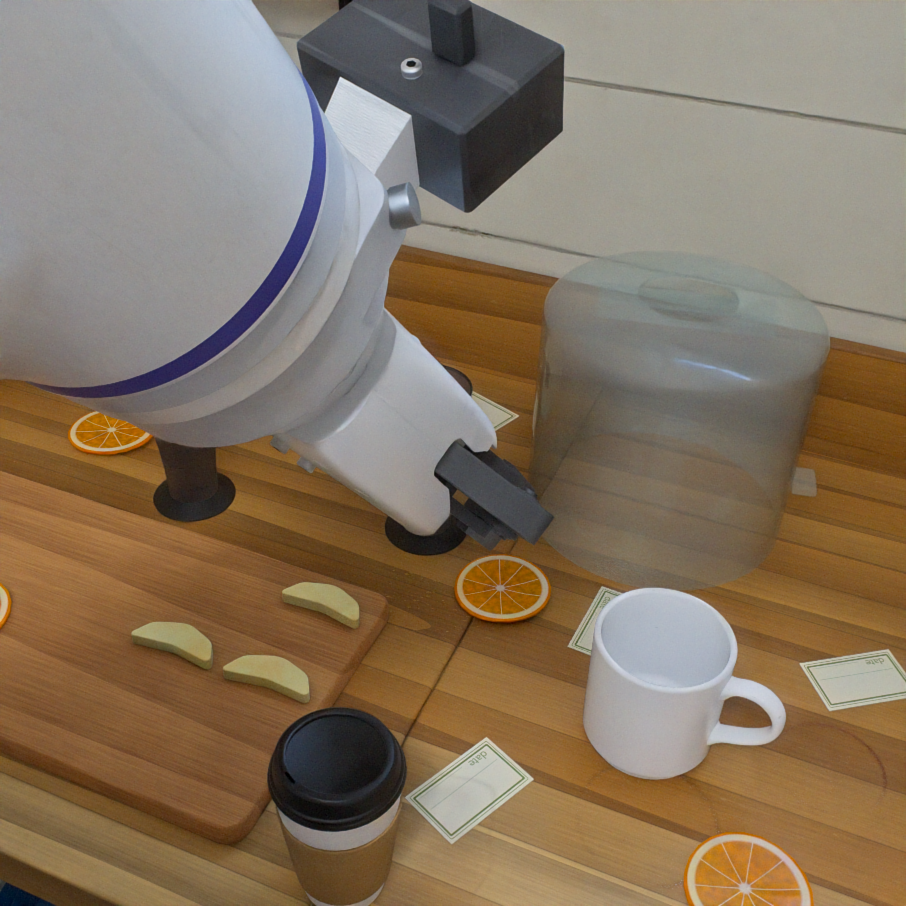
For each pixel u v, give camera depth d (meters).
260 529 0.796
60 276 0.192
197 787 0.597
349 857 0.508
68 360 0.220
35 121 0.165
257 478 0.845
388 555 0.777
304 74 0.321
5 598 0.703
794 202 0.821
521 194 0.908
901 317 0.838
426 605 0.737
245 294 0.227
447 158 0.300
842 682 0.691
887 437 0.880
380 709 0.664
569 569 0.770
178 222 0.200
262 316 0.235
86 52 0.166
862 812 0.614
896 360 0.841
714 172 0.833
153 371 0.231
